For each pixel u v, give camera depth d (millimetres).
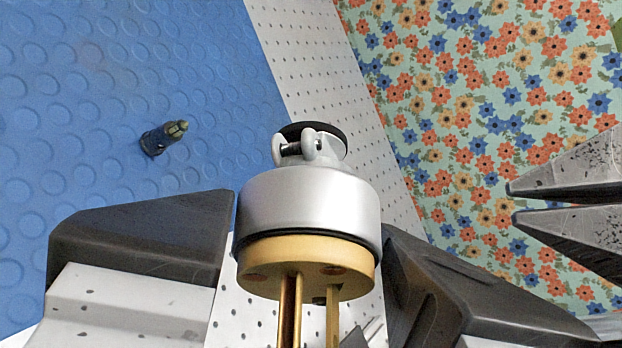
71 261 74
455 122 784
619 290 714
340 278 119
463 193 804
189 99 505
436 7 760
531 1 689
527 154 738
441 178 818
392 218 779
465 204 806
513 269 789
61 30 414
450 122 789
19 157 355
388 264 129
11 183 346
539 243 758
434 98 794
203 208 107
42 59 392
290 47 696
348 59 828
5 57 369
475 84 755
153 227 85
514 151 747
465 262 117
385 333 663
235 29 602
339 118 744
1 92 359
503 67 728
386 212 769
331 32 810
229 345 455
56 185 370
